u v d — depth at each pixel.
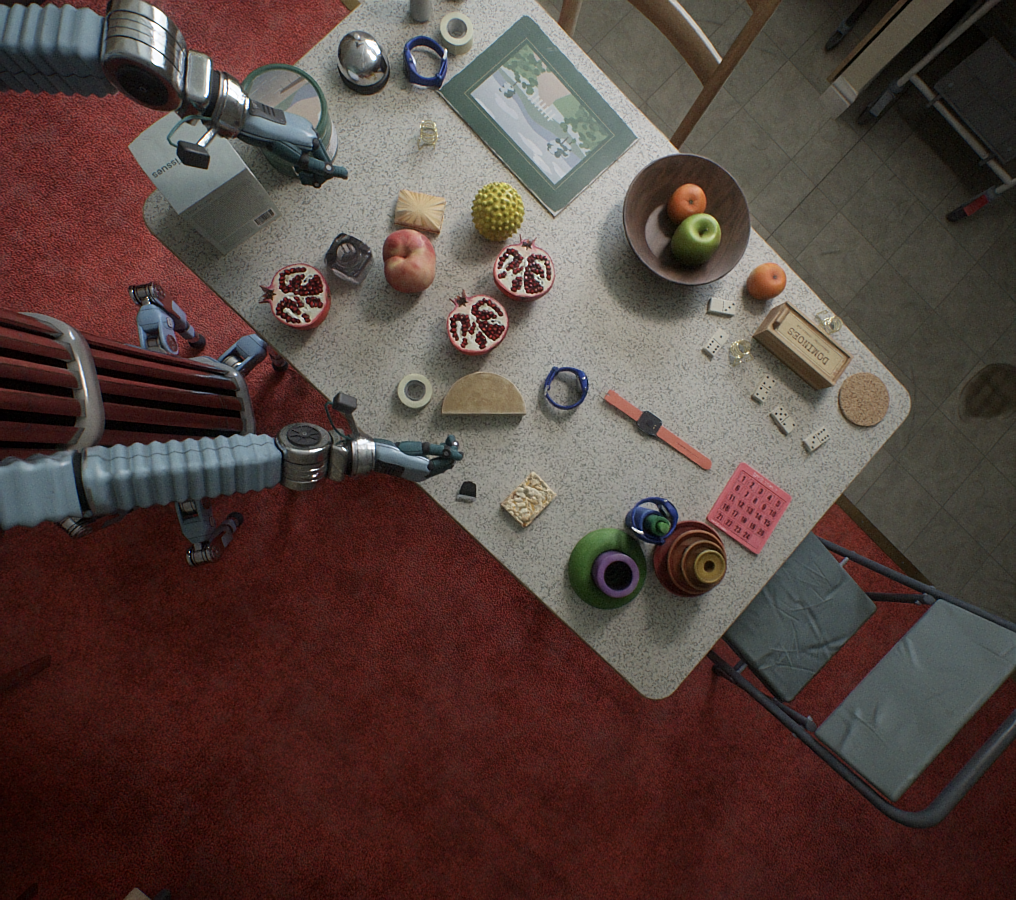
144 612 1.424
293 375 1.484
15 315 0.703
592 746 1.560
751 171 1.658
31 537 1.396
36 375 0.694
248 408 1.178
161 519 1.434
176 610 1.434
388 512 1.506
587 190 0.830
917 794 1.677
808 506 0.862
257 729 1.451
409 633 1.505
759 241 0.863
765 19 0.849
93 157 1.435
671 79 1.634
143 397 0.883
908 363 1.707
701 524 0.807
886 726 0.904
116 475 0.485
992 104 1.464
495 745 1.527
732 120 1.655
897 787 0.840
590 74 0.835
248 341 1.230
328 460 0.628
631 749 1.573
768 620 1.137
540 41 0.822
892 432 0.883
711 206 0.822
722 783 1.604
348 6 1.521
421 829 1.497
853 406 0.869
